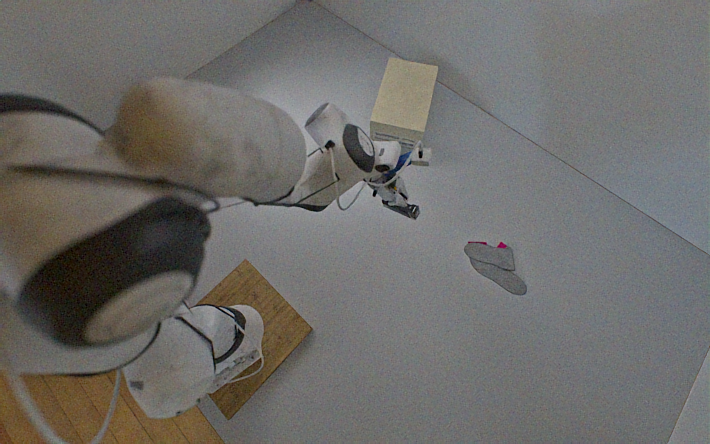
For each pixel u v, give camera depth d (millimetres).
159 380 402
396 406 734
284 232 906
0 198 176
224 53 1192
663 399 739
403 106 956
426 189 961
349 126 540
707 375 739
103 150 215
